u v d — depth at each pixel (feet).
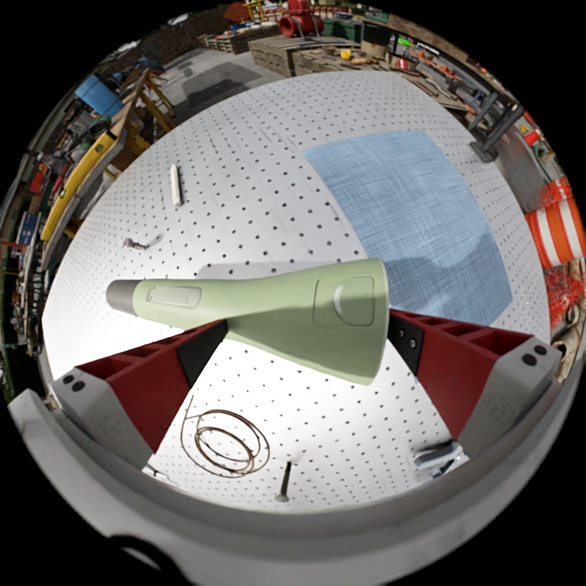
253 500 0.748
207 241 0.830
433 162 0.703
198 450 0.788
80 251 1.030
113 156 1.016
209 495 0.784
